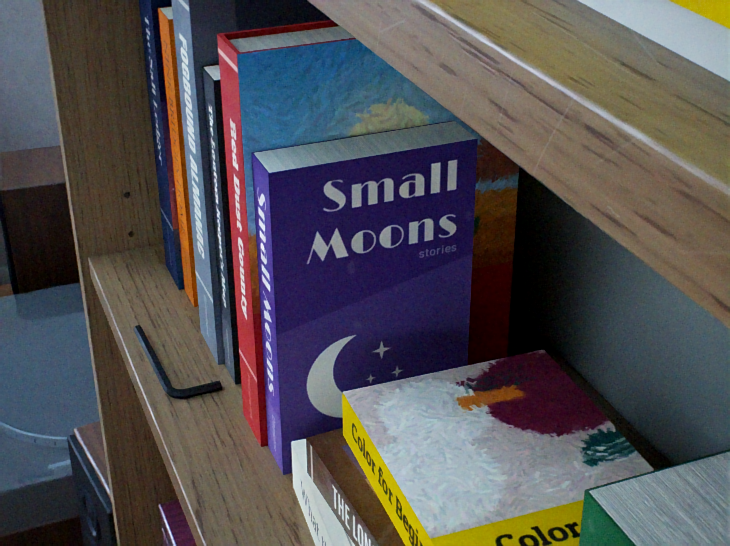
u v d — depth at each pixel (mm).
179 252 798
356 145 575
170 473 653
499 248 654
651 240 157
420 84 221
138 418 938
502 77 189
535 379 574
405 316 615
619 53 185
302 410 618
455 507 491
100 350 897
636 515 289
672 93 169
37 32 2698
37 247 1684
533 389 567
